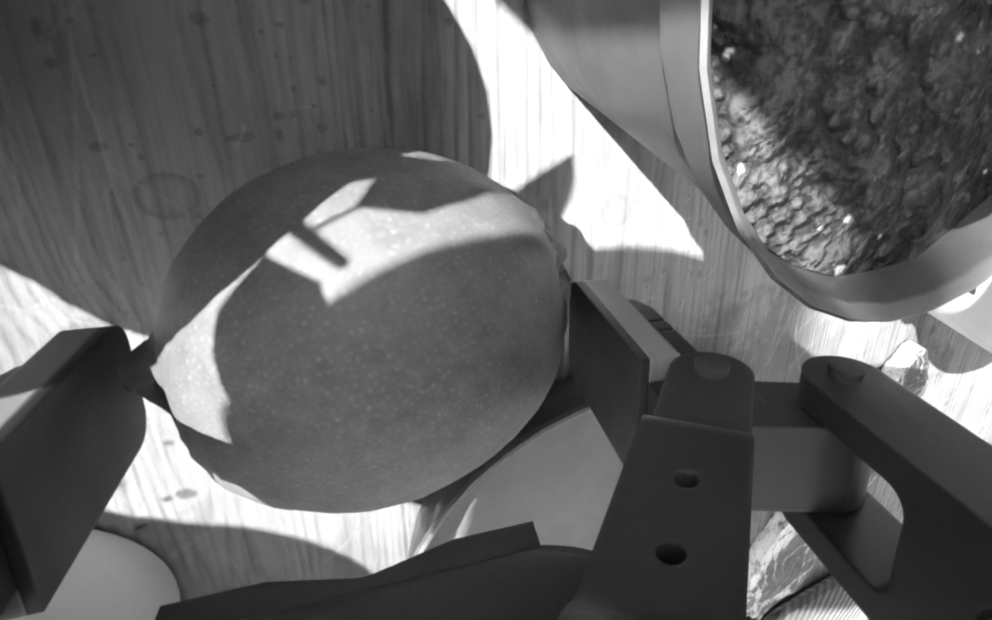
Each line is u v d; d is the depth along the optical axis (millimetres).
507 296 95
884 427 74
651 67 77
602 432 192
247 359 80
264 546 153
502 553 56
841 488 85
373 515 165
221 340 80
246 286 81
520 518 190
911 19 76
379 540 169
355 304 81
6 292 108
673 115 71
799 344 225
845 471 84
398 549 173
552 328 105
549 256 106
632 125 101
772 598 275
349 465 87
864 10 73
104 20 100
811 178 81
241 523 147
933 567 65
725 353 207
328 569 165
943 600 64
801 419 83
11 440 68
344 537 162
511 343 96
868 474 86
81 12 98
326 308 81
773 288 206
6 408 72
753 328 209
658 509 52
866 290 93
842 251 91
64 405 79
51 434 76
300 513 154
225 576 151
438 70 128
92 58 101
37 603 71
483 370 91
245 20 109
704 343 200
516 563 53
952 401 304
